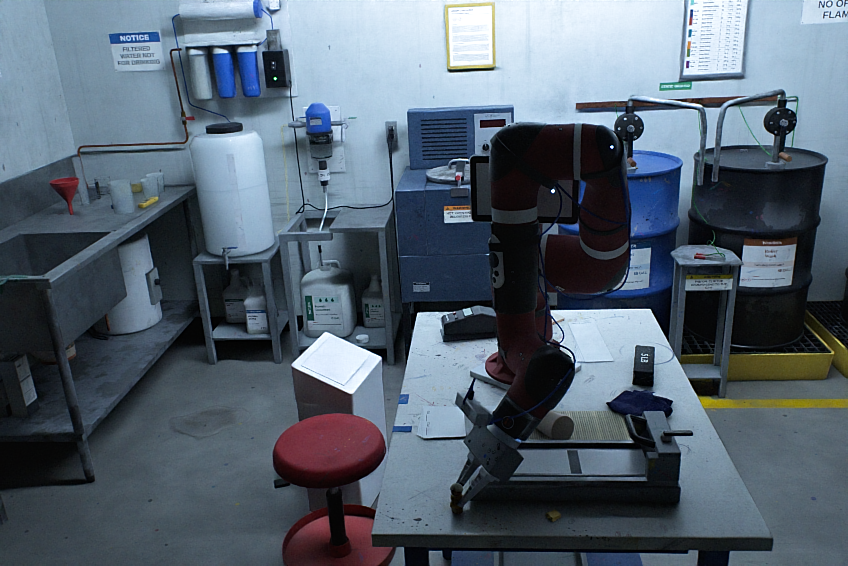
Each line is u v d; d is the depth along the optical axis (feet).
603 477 4.698
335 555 8.172
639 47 12.340
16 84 11.990
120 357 12.114
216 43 12.332
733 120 12.638
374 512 8.713
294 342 13.011
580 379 6.254
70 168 13.307
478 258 11.720
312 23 12.582
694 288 10.876
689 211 12.277
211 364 13.413
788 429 10.585
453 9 12.298
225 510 9.485
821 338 12.620
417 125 12.514
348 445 7.640
